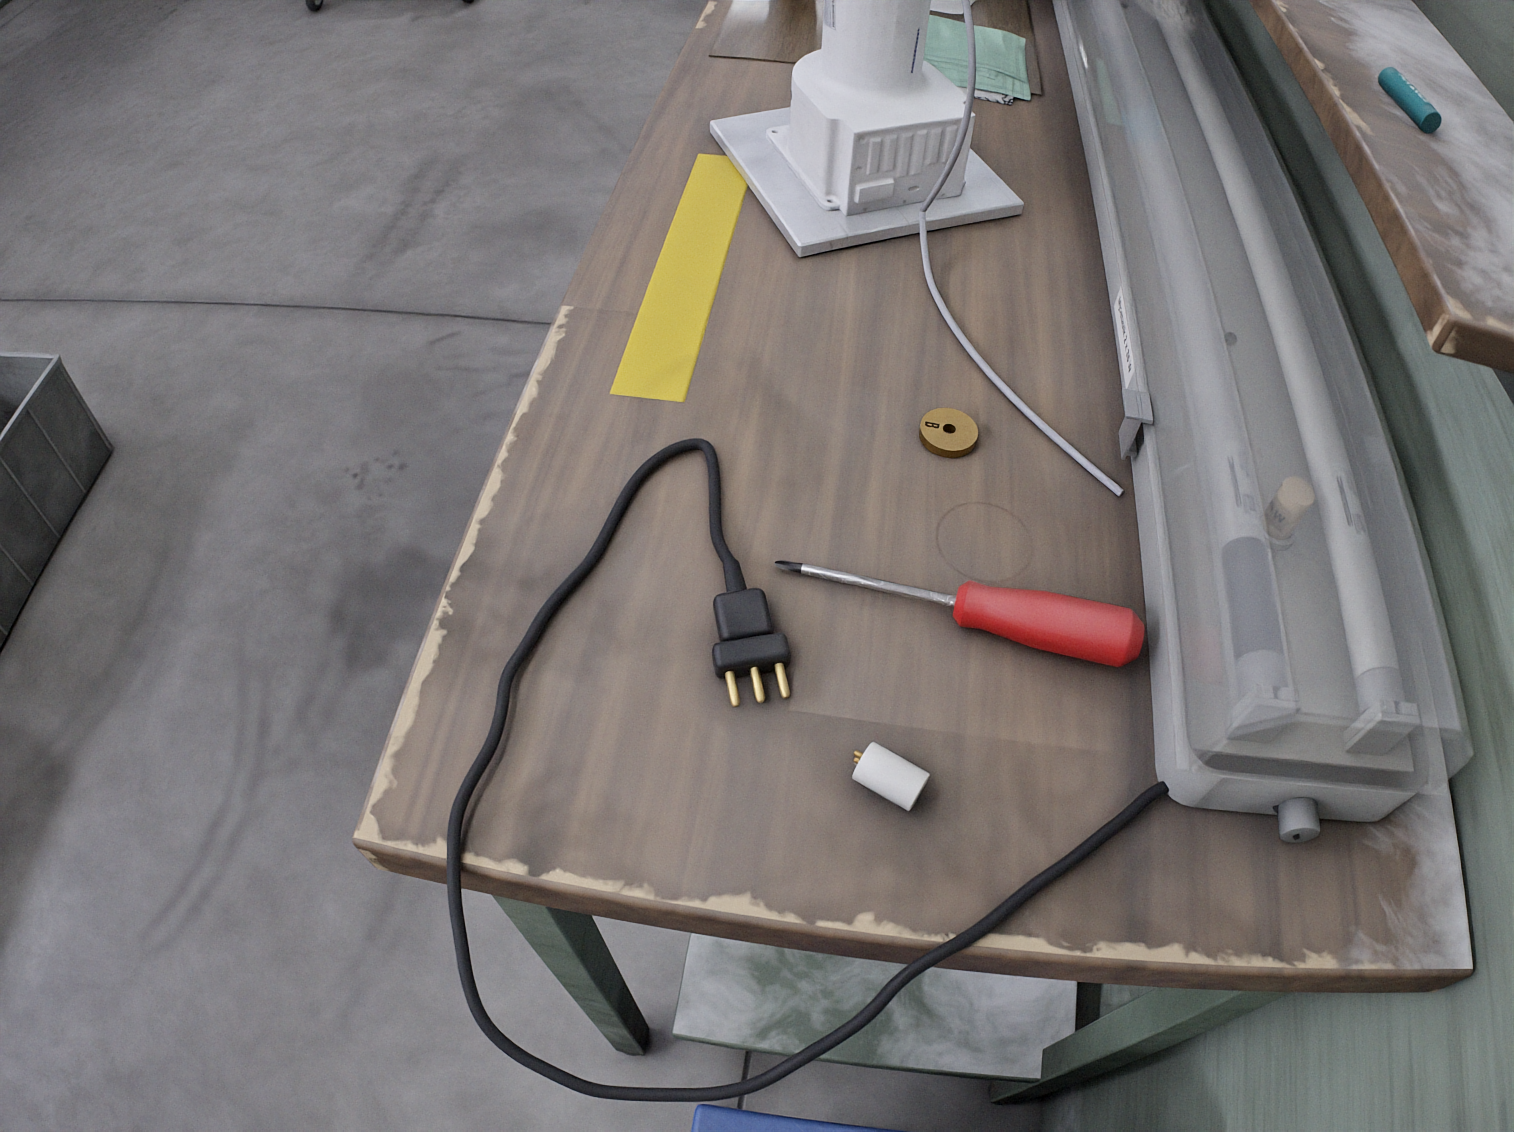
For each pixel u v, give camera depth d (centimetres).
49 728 143.7
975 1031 100.3
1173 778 46.2
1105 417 63.0
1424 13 54.1
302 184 234.8
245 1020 119.7
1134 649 49.6
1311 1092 55.3
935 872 45.6
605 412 62.2
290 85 270.4
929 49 90.4
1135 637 49.5
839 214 72.9
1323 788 43.4
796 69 72.2
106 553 165.2
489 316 202.0
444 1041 120.5
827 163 70.9
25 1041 113.1
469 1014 122.9
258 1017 120.1
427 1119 114.2
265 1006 121.1
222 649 154.2
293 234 221.5
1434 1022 44.3
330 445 180.7
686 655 52.2
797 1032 100.3
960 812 47.3
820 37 93.9
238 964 124.3
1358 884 44.6
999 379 63.9
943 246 73.1
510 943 129.0
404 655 154.8
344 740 145.7
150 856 132.5
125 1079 112.3
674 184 77.3
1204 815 47.1
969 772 48.6
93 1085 111.0
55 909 125.8
